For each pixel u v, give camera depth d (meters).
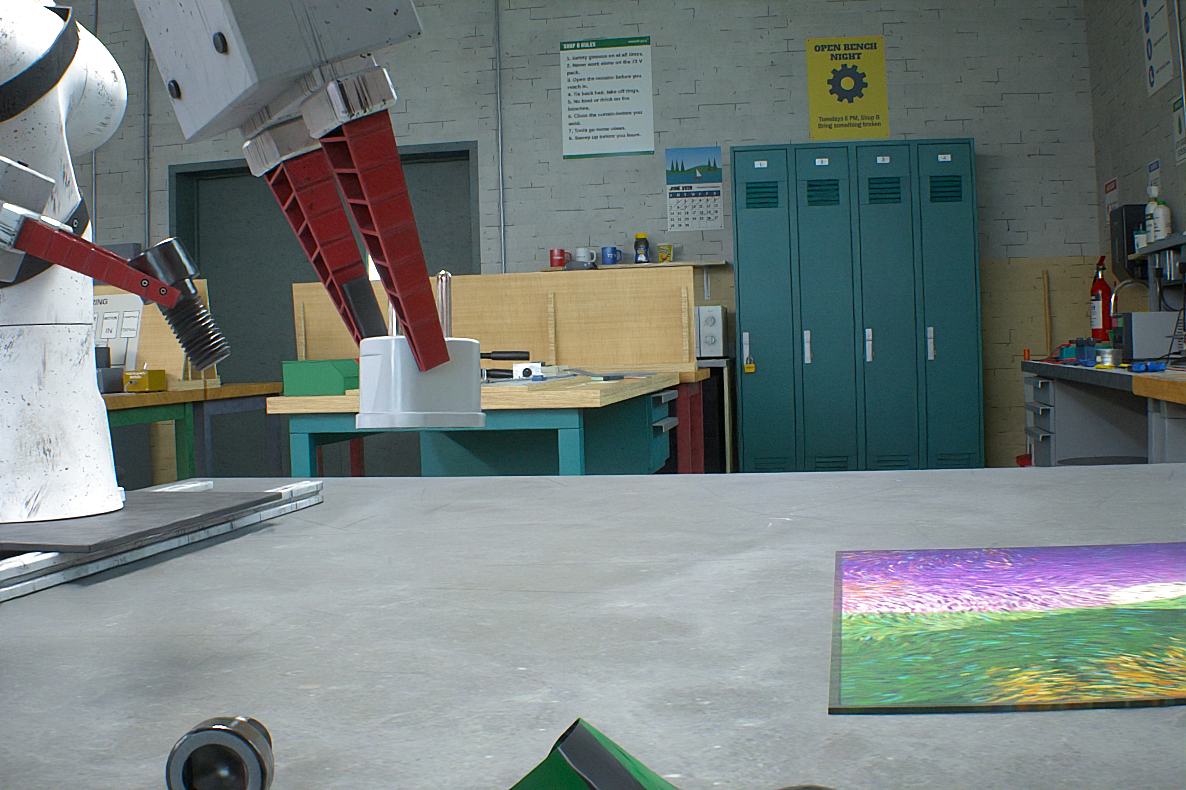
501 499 1.198
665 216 7.059
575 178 7.136
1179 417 2.739
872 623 0.611
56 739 0.450
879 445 6.458
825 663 0.550
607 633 0.626
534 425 2.996
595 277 4.495
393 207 0.371
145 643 0.614
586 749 0.273
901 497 1.113
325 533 0.998
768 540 0.902
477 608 0.695
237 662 0.577
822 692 0.504
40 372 0.896
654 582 0.758
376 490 1.303
